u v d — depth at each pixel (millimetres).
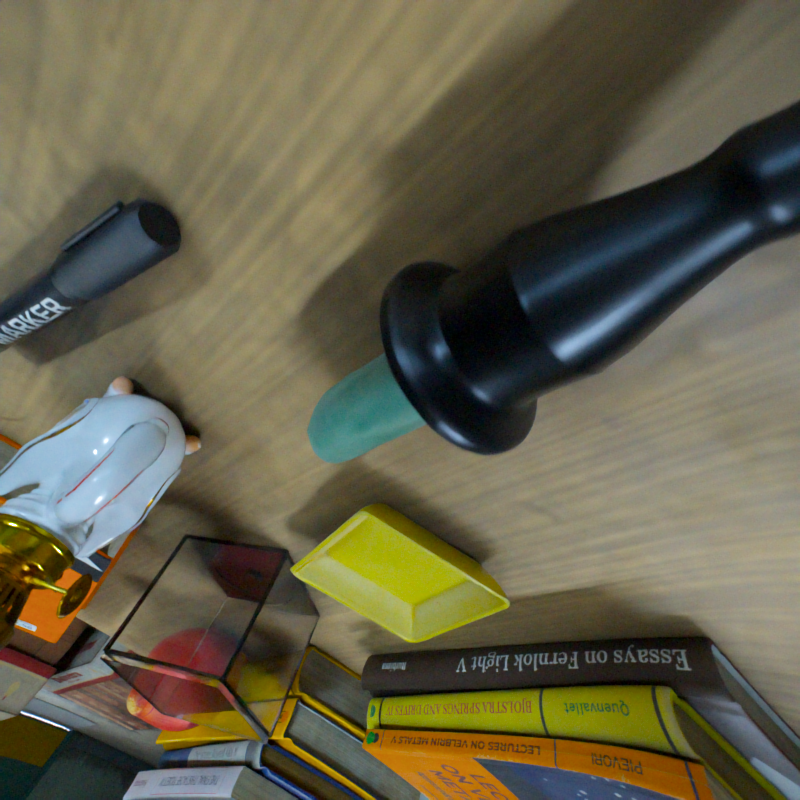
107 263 167
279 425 226
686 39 109
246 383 214
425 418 117
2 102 163
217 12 129
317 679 373
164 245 162
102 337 222
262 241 167
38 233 193
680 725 220
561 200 133
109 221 162
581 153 124
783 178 80
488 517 225
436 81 123
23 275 211
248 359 205
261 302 184
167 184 163
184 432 226
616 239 93
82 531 203
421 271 130
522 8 111
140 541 351
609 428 175
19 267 208
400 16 118
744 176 82
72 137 163
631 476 186
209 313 194
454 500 225
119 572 401
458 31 116
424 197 142
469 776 281
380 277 163
